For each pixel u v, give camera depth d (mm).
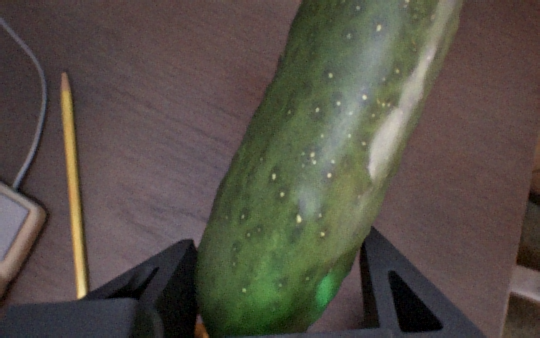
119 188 286
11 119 282
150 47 308
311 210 100
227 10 324
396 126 104
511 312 1119
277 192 101
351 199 103
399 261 116
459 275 318
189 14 318
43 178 278
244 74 317
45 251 271
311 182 100
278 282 102
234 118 309
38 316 84
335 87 100
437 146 334
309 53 107
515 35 368
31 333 81
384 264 116
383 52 99
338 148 100
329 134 100
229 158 303
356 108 100
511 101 355
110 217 281
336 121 100
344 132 100
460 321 101
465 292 316
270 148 107
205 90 309
